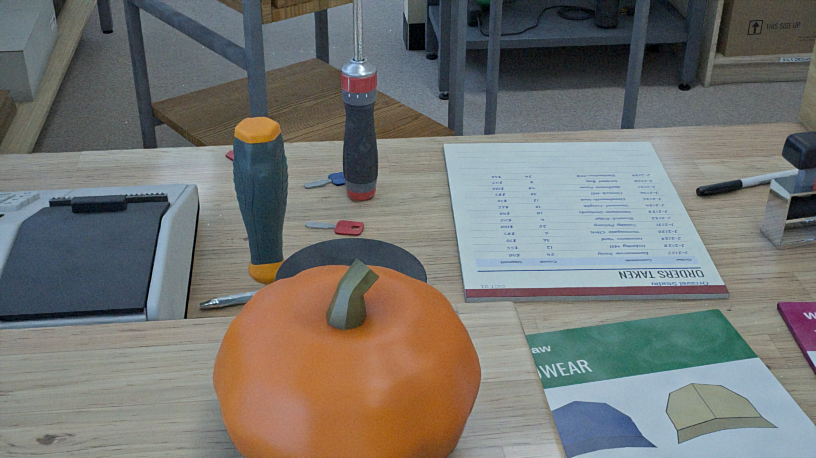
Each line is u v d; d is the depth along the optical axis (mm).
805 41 3517
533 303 861
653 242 934
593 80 3581
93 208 794
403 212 985
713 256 924
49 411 460
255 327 408
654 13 3567
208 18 4066
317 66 2435
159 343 502
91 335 507
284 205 660
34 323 669
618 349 798
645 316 847
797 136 902
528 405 466
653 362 785
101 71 3613
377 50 3798
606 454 701
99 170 1051
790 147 902
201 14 4103
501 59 3734
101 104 3383
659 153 1092
